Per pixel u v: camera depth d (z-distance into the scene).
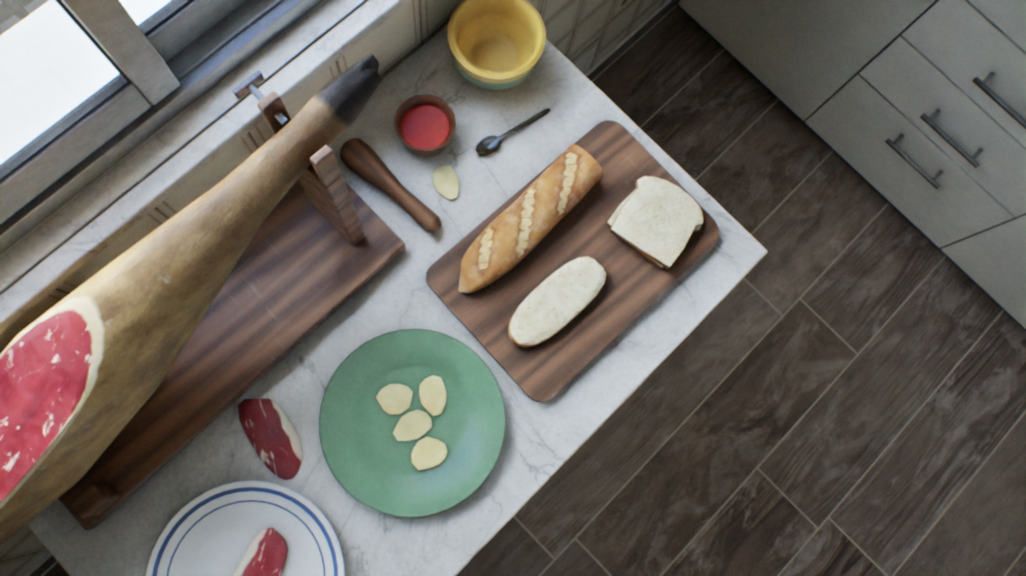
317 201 0.948
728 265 1.086
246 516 0.957
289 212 1.026
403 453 0.992
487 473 0.979
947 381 2.015
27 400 0.739
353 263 1.018
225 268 0.768
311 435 0.993
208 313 0.989
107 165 0.835
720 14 1.975
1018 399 2.019
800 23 1.787
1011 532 1.941
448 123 1.071
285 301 1.000
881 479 1.945
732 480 1.916
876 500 1.933
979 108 1.578
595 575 1.843
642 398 1.944
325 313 1.001
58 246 0.825
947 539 1.925
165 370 0.818
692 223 1.054
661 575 1.855
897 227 2.099
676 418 1.939
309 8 0.896
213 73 0.852
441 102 1.063
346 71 0.746
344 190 0.830
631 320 1.042
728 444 1.935
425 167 1.084
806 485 1.927
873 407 1.984
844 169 2.124
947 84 1.596
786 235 2.069
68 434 0.744
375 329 1.029
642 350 1.050
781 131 2.135
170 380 0.967
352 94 0.745
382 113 1.096
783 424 1.957
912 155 1.817
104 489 0.906
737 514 1.899
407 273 1.049
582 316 1.038
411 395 1.004
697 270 1.081
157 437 0.951
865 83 1.767
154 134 0.857
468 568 1.824
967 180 1.742
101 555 0.943
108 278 0.711
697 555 1.871
